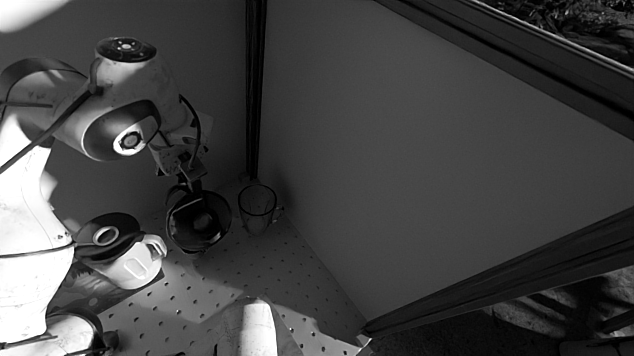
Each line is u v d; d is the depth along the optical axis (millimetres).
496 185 366
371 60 447
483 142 357
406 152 465
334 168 660
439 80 371
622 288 2085
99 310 723
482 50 285
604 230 268
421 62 381
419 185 471
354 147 569
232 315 455
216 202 612
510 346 1590
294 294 862
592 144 273
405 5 330
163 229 912
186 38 588
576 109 246
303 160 768
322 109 604
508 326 1669
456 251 464
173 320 745
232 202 1044
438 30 312
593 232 281
